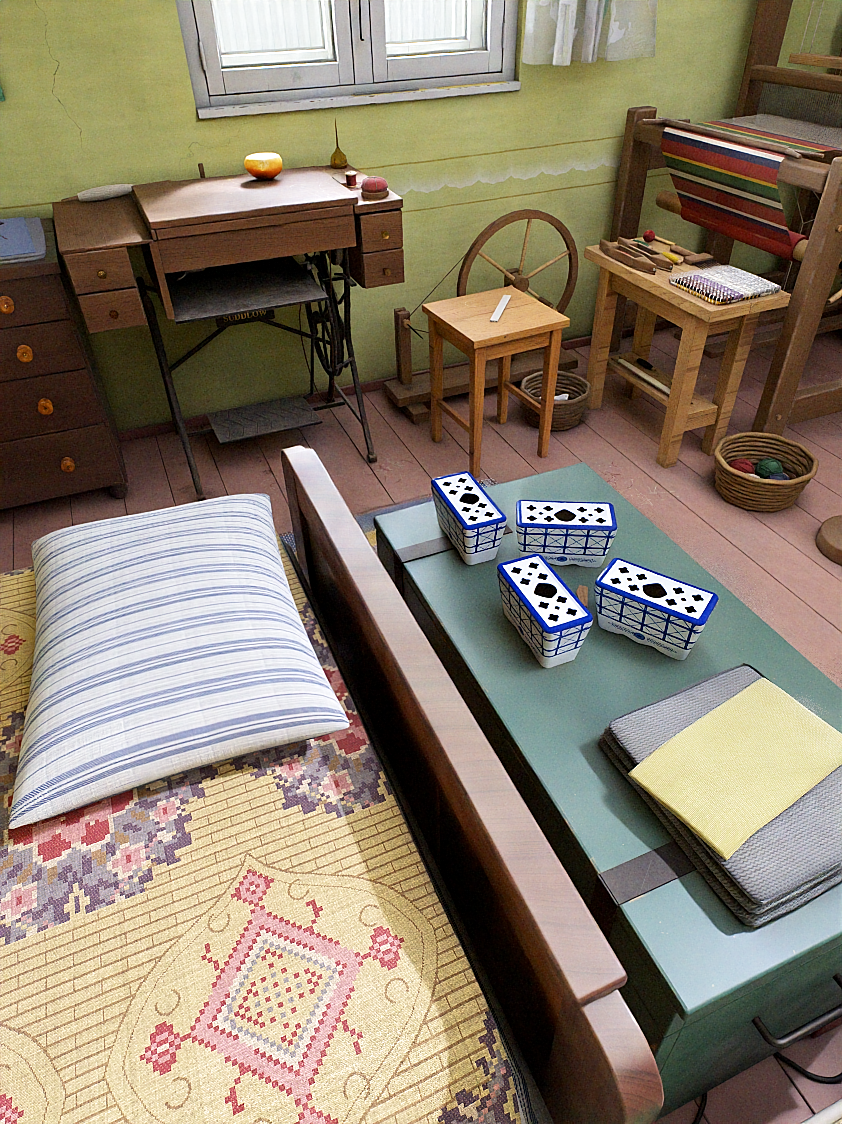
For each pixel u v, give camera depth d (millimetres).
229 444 2483
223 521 976
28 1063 599
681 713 891
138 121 2029
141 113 2022
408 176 2384
